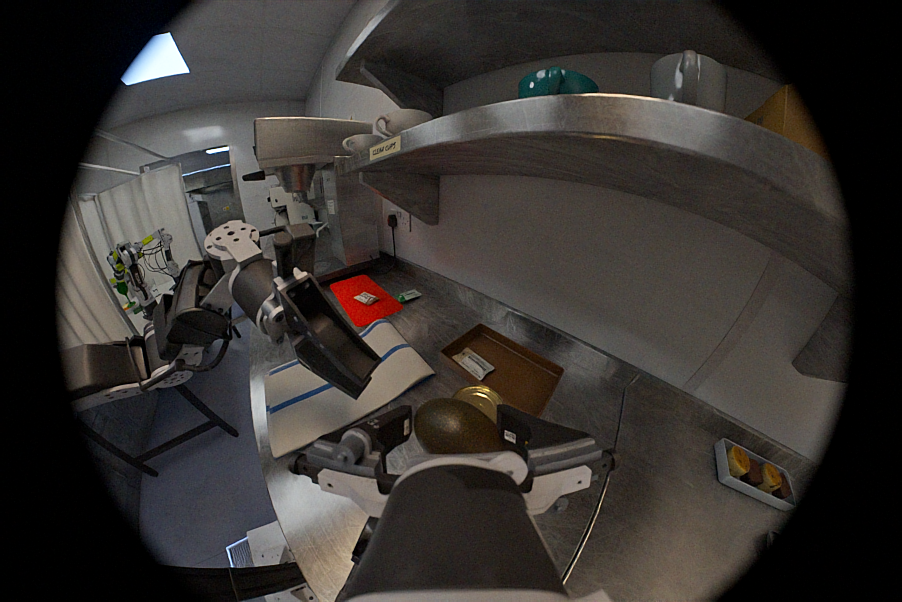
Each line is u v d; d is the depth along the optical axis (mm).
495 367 407
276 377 309
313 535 113
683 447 189
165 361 90
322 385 321
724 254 156
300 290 110
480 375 377
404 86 316
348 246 725
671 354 265
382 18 126
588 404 319
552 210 362
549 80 109
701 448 170
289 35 405
